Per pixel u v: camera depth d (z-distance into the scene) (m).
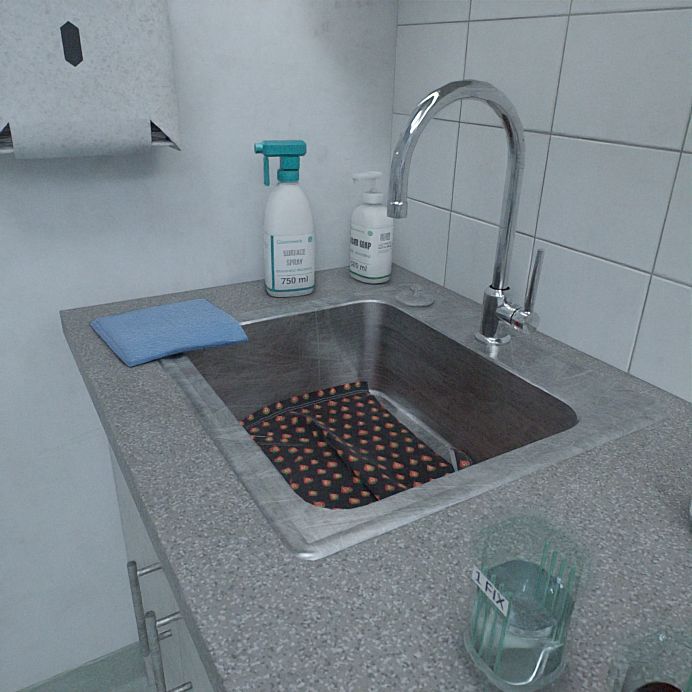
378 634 0.444
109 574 1.249
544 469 0.631
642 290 0.797
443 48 1.027
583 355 0.885
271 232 1.022
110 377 0.790
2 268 0.941
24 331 0.991
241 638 0.438
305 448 0.949
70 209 0.959
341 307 1.046
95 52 0.790
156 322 0.929
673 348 0.775
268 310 1.006
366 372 1.110
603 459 0.650
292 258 1.044
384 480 0.858
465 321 0.986
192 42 0.959
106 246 1.007
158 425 0.690
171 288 1.091
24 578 1.155
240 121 1.043
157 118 0.858
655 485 0.611
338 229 1.222
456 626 0.452
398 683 0.409
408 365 1.037
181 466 0.621
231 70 1.004
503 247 0.857
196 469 0.617
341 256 1.249
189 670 0.798
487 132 0.978
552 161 0.880
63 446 1.098
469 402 0.915
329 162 1.157
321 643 0.436
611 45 0.768
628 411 0.738
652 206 0.762
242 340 0.907
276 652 0.428
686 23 0.686
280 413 1.037
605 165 0.808
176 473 0.611
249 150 1.069
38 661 1.240
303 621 0.453
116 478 1.114
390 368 1.085
